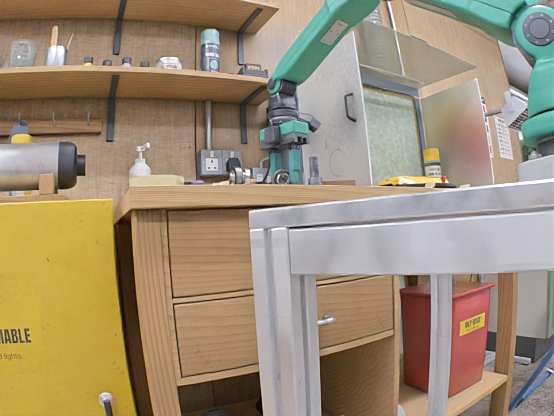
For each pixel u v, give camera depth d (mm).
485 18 407
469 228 211
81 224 657
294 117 810
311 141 1169
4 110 950
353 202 261
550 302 1538
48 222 625
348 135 1005
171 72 1014
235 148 1330
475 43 2224
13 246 588
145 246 606
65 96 1039
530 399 1235
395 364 853
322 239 280
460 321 1088
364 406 950
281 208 301
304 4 1521
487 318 1158
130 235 1051
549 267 178
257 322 319
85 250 658
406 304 1254
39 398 582
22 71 806
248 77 1130
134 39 1166
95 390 640
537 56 363
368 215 254
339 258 271
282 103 795
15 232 592
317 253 283
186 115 1250
